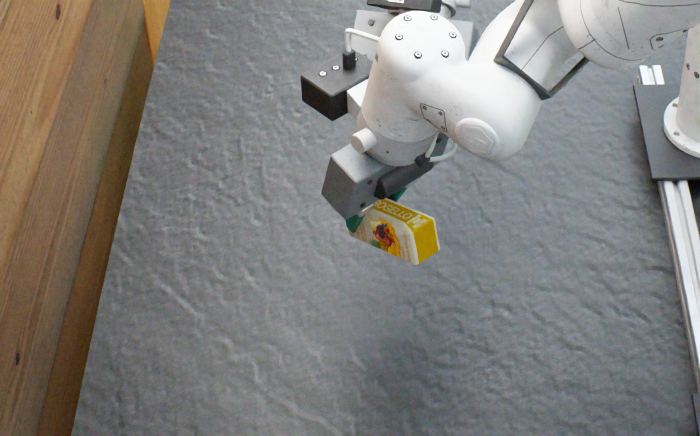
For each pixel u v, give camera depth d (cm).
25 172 135.8
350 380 135.7
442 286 146.6
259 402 133.4
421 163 120.3
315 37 185.4
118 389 134.7
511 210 156.3
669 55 179.9
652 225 153.2
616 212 155.3
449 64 112.2
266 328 141.9
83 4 161.5
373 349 139.2
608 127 168.1
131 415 131.8
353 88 124.6
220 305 144.8
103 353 138.9
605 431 128.9
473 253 150.7
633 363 136.1
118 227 155.1
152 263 150.2
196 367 137.3
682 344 137.9
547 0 113.7
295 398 133.8
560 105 172.0
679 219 149.7
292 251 151.6
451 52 112.8
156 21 204.9
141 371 136.8
